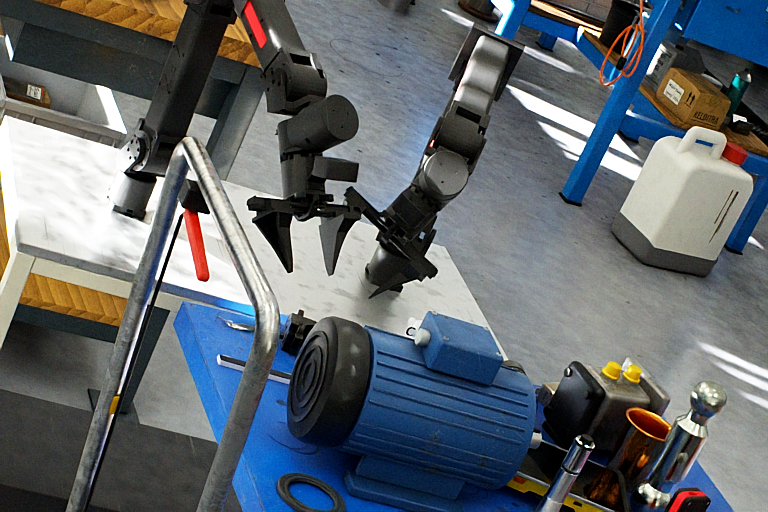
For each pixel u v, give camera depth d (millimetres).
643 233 5985
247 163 5269
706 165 5879
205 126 5396
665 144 5978
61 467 2796
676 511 2307
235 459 2000
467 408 2182
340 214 2348
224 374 2324
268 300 1957
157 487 2865
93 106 4222
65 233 2498
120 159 2617
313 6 7137
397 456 2187
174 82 2550
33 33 3276
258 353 1943
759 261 6623
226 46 3288
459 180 2433
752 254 6665
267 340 1940
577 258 5766
